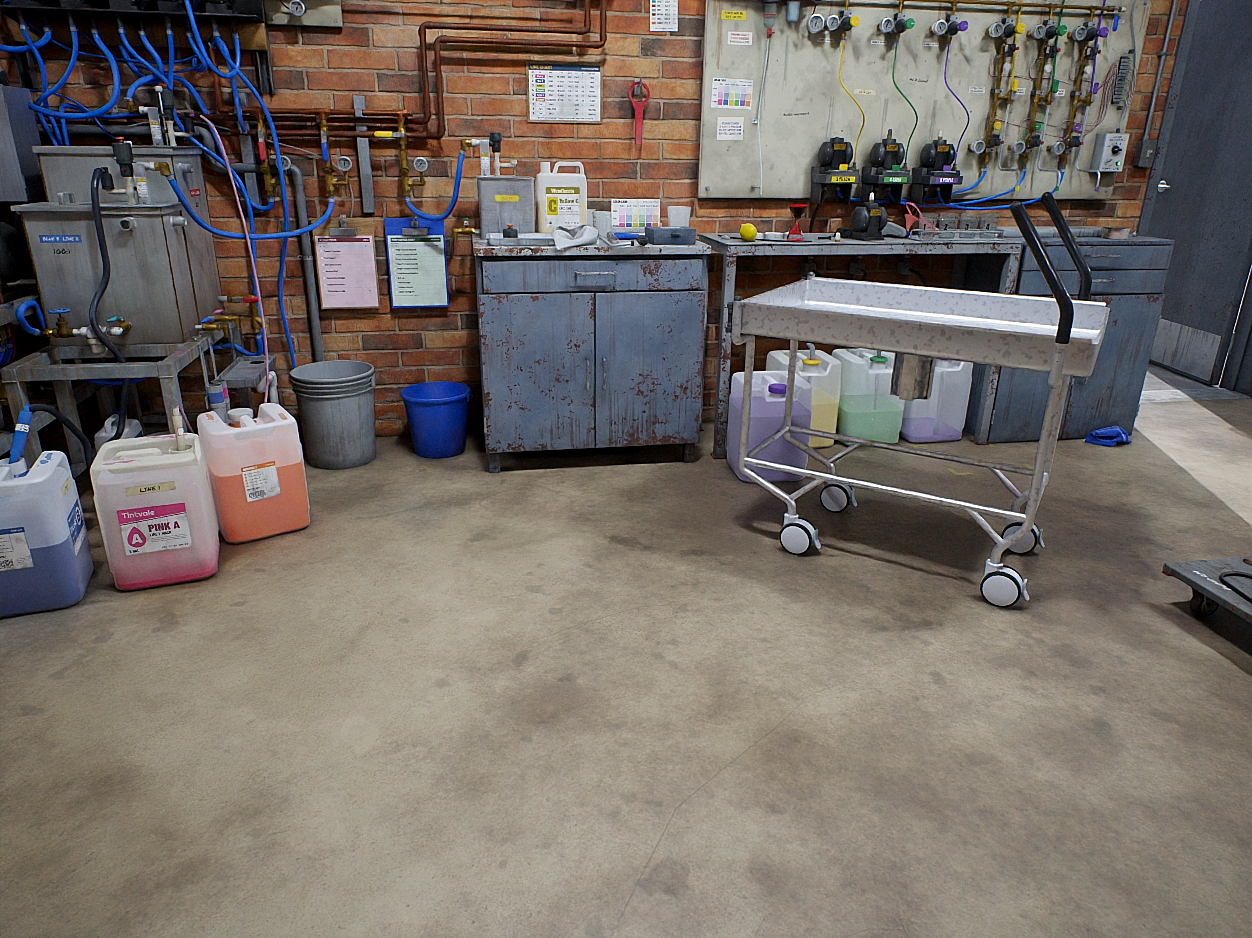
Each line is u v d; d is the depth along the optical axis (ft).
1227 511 9.802
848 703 6.293
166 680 6.448
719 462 11.112
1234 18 14.486
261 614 7.370
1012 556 8.630
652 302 10.133
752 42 10.815
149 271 8.818
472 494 9.977
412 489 10.097
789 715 6.150
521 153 10.915
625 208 11.039
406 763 5.617
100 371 8.174
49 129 9.516
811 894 4.671
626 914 4.532
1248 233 14.193
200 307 9.740
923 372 7.967
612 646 6.971
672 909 4.566
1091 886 4.747
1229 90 14.604
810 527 8.522
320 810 5.210
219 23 9.642
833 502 9.562
